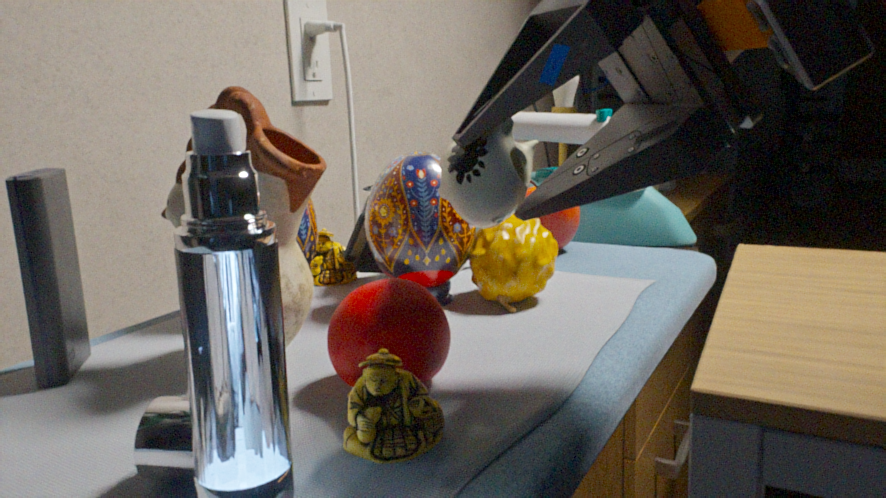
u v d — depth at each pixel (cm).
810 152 499.6
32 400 38.8
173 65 69.5
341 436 33.4
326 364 42.2
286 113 83.5
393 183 49.6
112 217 65.0
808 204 508.7
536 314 50.3
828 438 39.4
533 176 80.8
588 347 43.7
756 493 41.1
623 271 61.8
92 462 32.2
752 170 504.8
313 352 44.2
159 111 68.5
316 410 36.2
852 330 50.4
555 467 31.0
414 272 50.1
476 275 51.4
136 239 67.3
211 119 23.0
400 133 105.2
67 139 61.0
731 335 49.7
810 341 48.4
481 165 37.1
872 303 56.3
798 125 502.2
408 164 50.0
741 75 404.9
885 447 38.1
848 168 712.1
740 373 43.3
